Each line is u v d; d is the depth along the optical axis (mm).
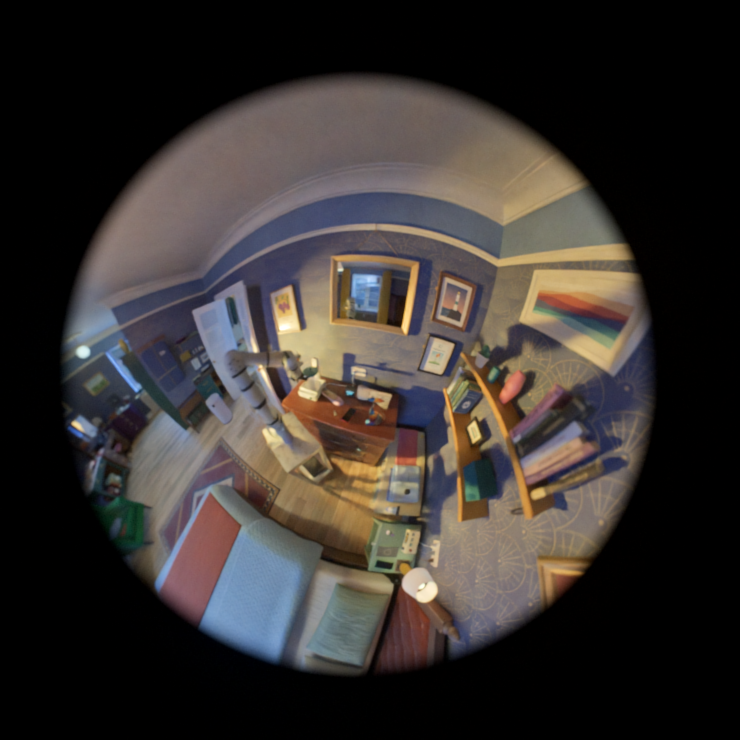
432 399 1237
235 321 1868
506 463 266
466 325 740
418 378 1146
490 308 561
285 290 926
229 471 985
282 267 812
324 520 874
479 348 730
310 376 1076
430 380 1119
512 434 226
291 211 452
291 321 1110
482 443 496
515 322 347
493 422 464
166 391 667
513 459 174
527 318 254
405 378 1186
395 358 1099
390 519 912
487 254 353
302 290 930
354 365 1257
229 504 435
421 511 715
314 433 1275
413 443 1329
